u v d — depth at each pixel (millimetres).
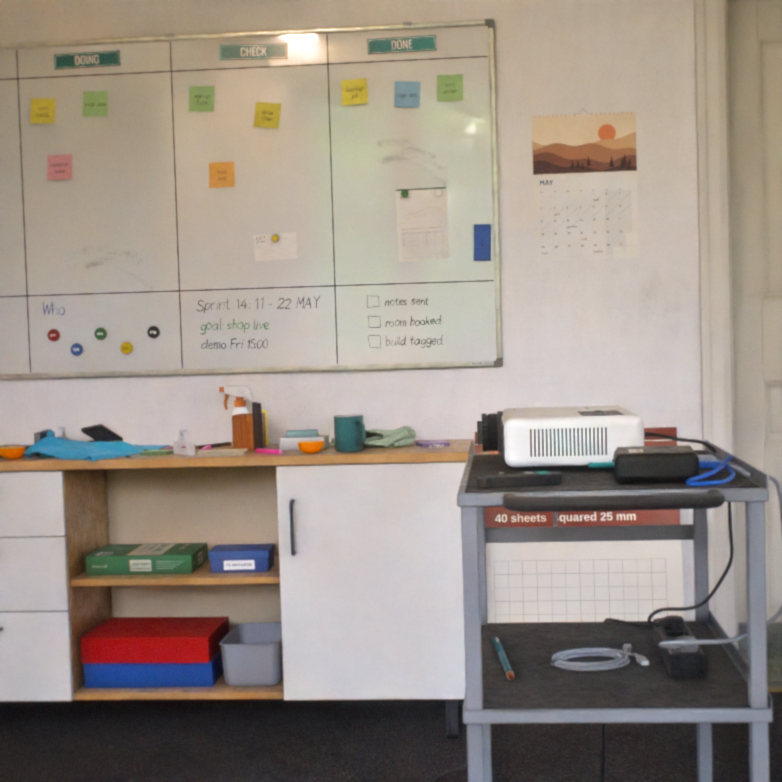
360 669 3517
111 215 3917
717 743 3449
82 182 3919
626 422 2175
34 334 3955
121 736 3662
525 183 3823
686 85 3771
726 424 3795
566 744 3478
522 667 2230
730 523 2409
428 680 3503
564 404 3846
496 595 3810
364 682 3518
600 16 3781
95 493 3838
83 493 3730
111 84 3897
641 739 3501
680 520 3834
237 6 3868
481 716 1991
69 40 3898
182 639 3615
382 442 3649
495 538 2574
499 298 3827
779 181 3918
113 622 3824
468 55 3805
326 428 3909
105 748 3559
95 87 3902
